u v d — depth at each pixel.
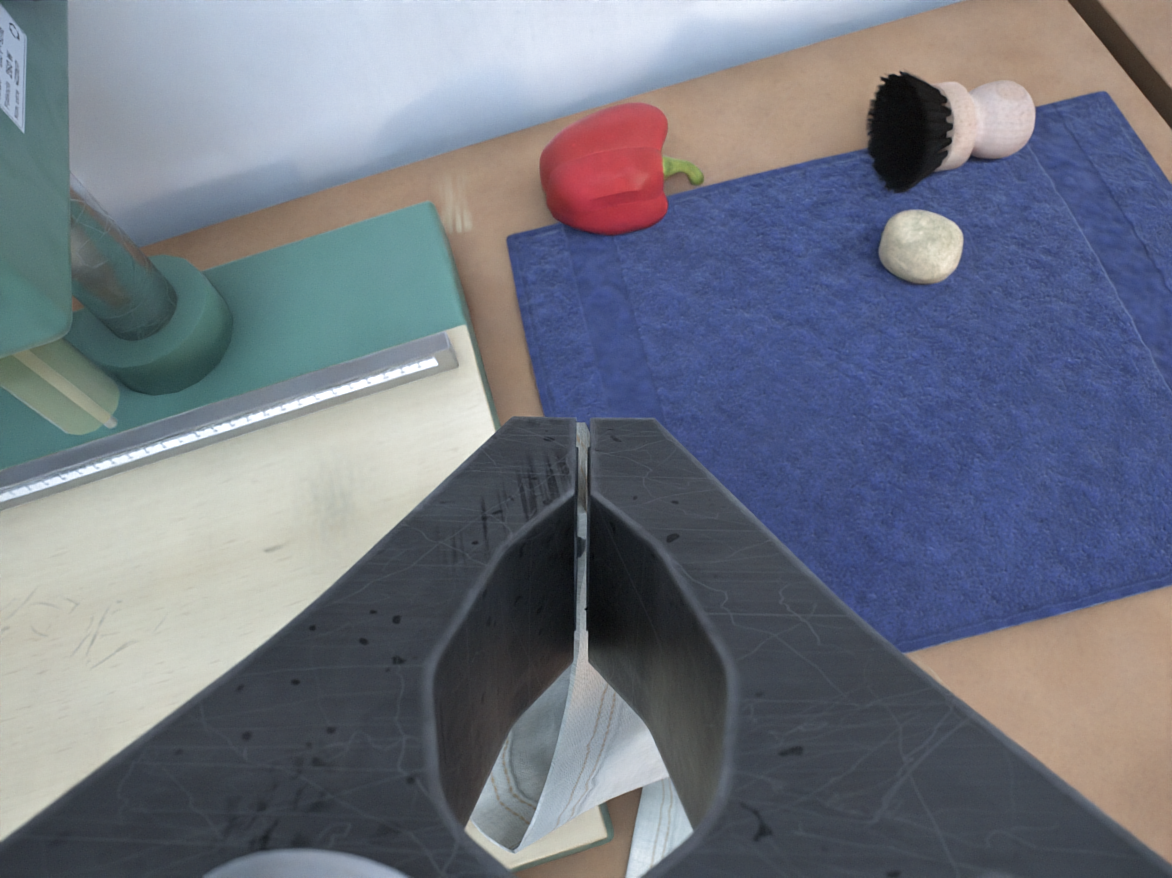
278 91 0.608
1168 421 0.521
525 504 0.102
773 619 0.084
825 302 0.581
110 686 0.460
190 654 0.463
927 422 0.538
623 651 0.107
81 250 0.452
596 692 0.177
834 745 0.070
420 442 0.501
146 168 0.630
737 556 0.093
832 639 0.082
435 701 0.078
